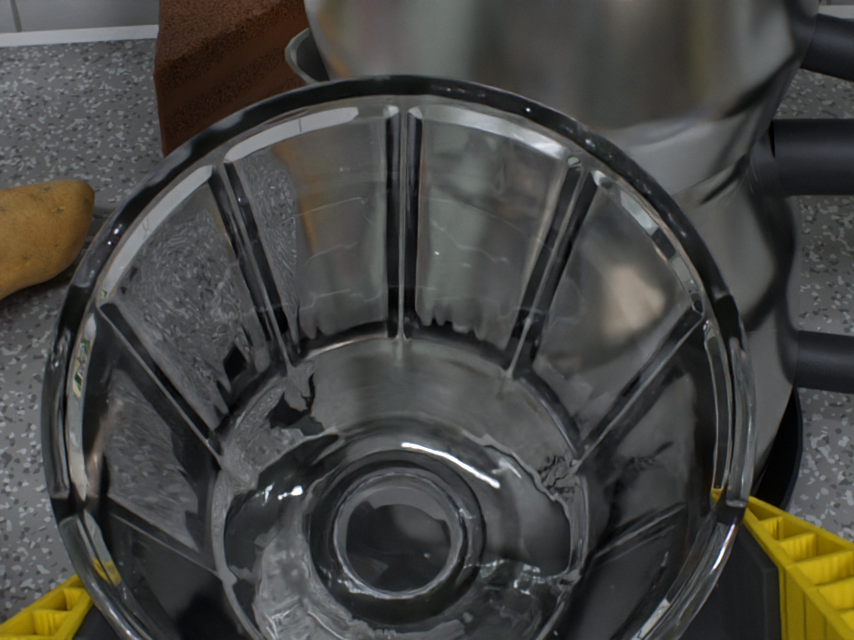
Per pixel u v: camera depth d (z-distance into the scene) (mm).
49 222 590
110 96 700
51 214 591
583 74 350
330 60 388
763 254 429
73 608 190
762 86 372
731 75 362
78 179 660
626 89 354
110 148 674
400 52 363
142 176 661
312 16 391
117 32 730
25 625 188
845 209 644
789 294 448
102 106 695
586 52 347
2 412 569
